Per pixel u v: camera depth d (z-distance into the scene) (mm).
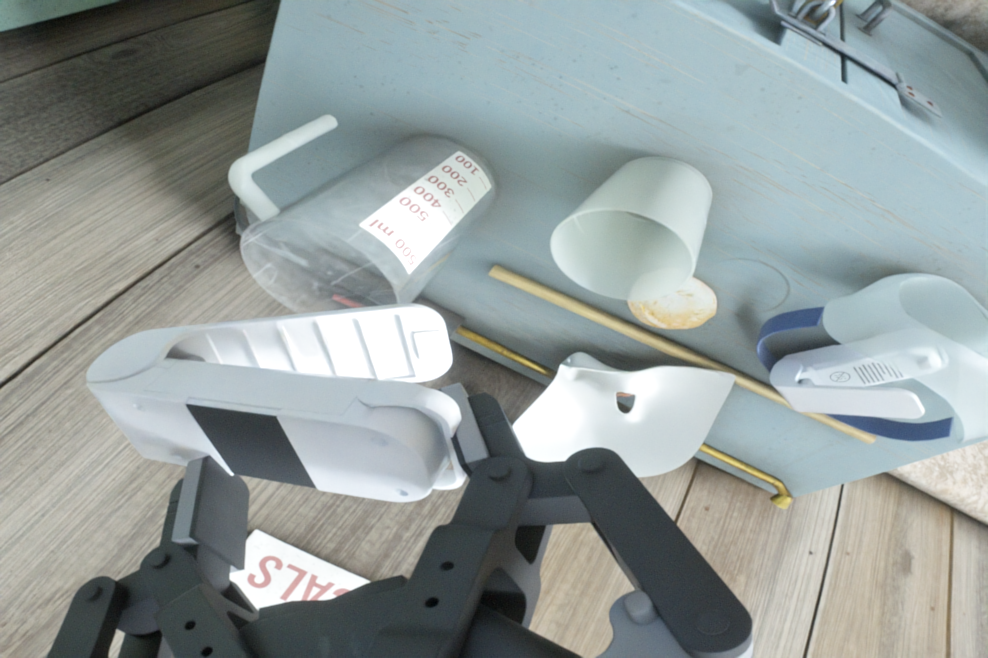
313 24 348
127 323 491
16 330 447
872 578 603
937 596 612
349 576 419
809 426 497
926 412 431
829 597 569
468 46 329
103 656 111
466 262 485
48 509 382
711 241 383
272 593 392
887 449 483
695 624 90
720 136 322
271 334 192
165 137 626
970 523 712
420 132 394
